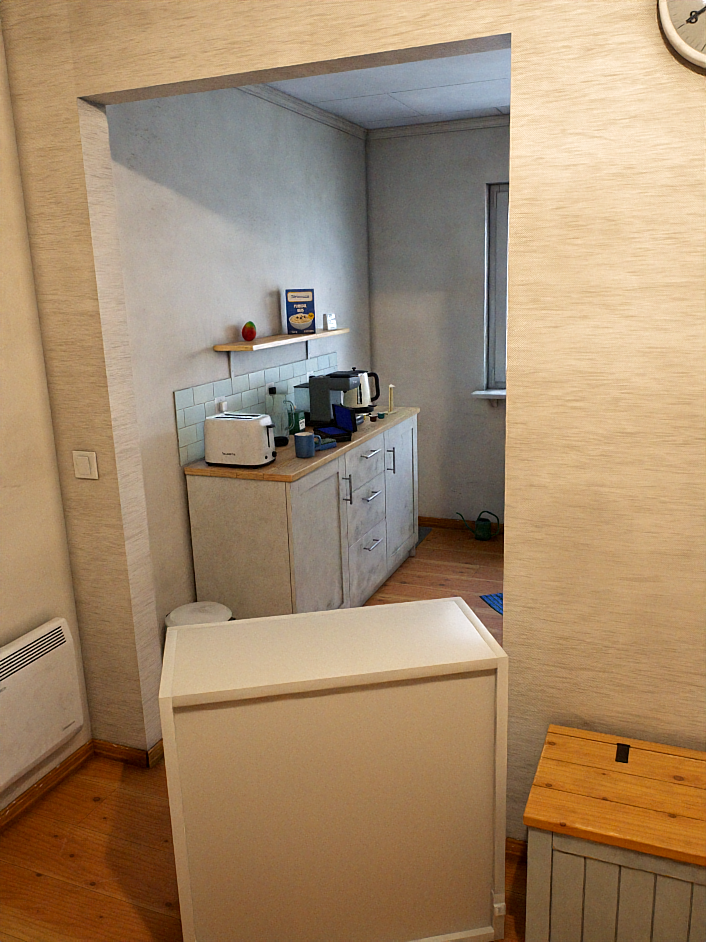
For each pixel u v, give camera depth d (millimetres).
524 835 2152
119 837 2305
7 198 2234
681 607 1844
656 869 1601
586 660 1965
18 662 2282
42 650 2368
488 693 1761
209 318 3235
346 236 4496
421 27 1760
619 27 1614
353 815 1771
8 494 2304
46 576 2467
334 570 3412
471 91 3748
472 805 1824
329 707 1696
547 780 1792
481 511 4941
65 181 2218
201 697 1617
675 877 1589
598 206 1709
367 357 4919
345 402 4225
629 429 1794
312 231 4080
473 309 4660
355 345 4723
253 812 1722
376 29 1798
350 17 1814
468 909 1892
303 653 1772
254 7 1894
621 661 1931
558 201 1737
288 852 1762
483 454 4848
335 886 1807
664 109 1618
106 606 2544
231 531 3090
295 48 1880
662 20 1546
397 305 4832
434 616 1942
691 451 1755
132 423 2449
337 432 3523
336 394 3844
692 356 1708
